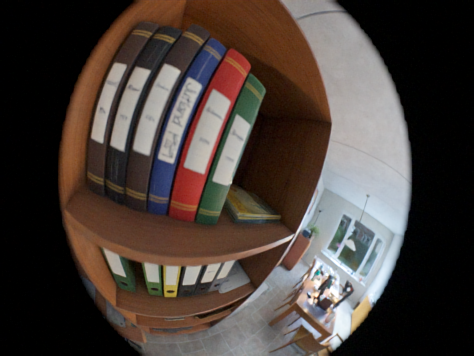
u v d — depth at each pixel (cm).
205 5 9.5
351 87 25.9
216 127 18.1
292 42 15.5
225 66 15.1
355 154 68.4
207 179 20.8
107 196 9.5
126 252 7.2
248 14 12.0
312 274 140.3
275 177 56.5
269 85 40.0
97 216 5.6
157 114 12.1
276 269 236.0
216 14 13.2
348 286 43.7
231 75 16.1
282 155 55.6
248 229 29.6
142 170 12.9
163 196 16.7
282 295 154.2
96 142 6.1
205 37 10.8
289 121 55.3
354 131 49.8
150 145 12.9
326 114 32.3
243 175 77.9
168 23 10.3
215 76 15.2
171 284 22.1
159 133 14.0
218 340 53.1
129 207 12.6
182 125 15.4
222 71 15.2
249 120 20.9
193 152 17.3
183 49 10.0
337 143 84.8
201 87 15.0
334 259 212.9
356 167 82.0
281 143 57.6
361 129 40.3
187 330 41.2
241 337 63.4
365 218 151.5
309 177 40.9
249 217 32.0
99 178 7.7
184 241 15.5
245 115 20.0
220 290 37.7
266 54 24.7
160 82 10.5
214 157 20.6
